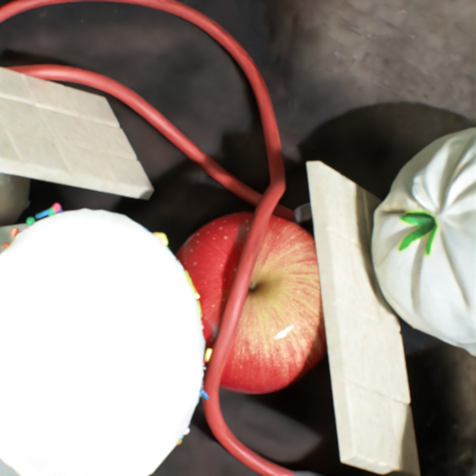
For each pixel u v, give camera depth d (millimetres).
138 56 742
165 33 745
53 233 558
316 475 644
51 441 552
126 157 704
